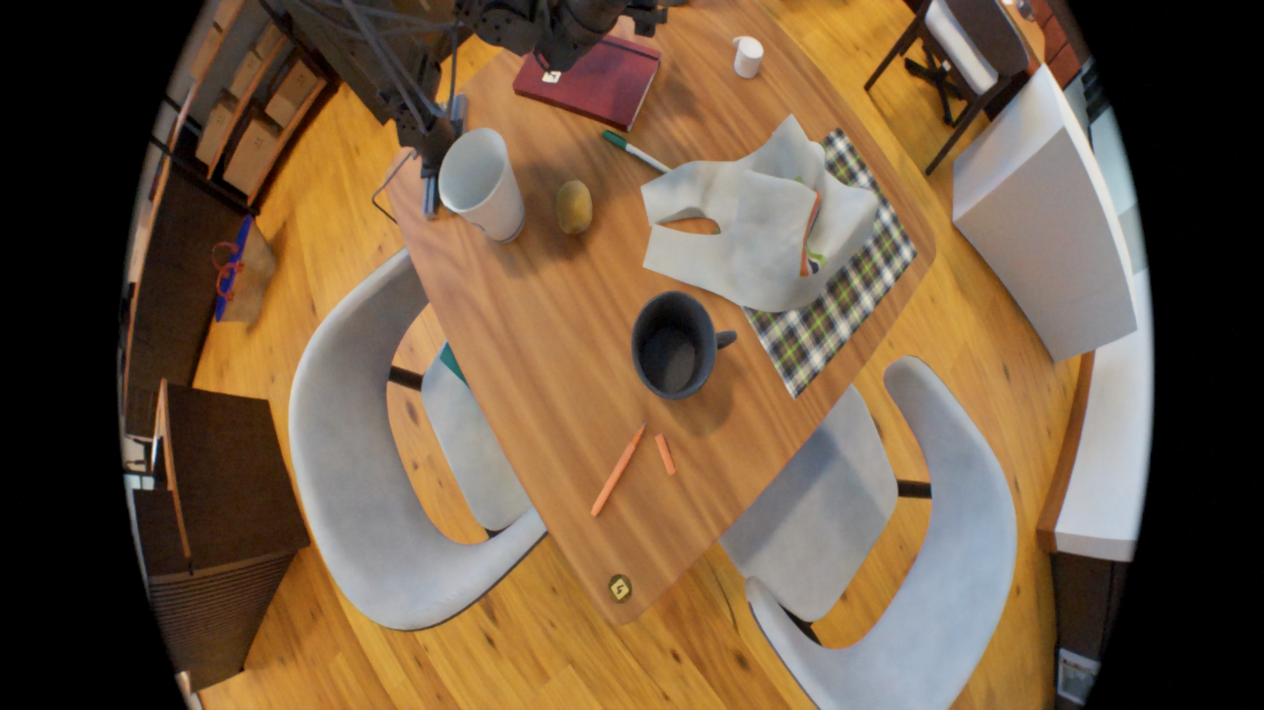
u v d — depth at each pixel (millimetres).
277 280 1298
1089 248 564
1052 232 737
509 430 430
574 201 411
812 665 441
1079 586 663
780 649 441
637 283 442
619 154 462
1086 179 437
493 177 425
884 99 1268
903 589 531
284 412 1222
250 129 1022
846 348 425
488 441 715
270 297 1291
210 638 600
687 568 407
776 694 1050
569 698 1077
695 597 1102
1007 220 926
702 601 1100
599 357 435
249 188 1216
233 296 1044
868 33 1313
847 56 1295
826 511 676
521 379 436
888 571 1075
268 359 1255
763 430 419
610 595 405
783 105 463
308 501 382
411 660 1099
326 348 463
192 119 631
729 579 1104
